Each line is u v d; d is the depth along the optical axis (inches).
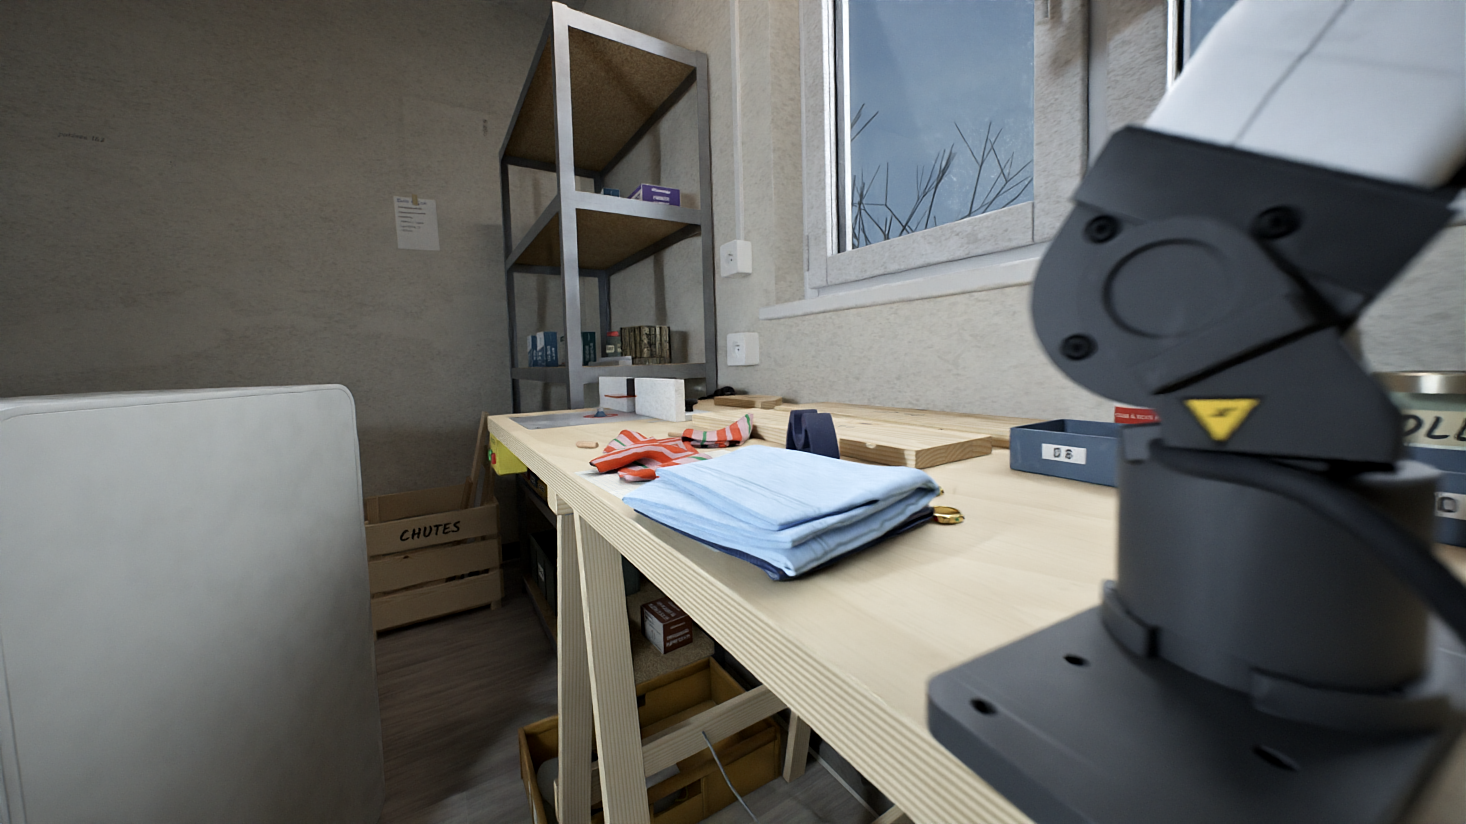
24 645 17.59
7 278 57.44
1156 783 3.91
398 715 49.65
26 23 57.43
